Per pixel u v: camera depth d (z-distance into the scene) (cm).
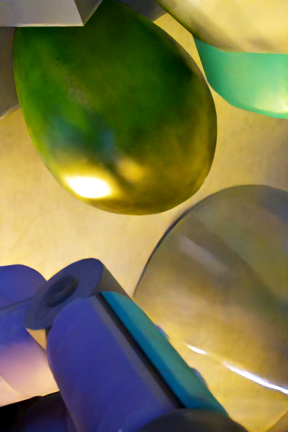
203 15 20.7
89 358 7.7
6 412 11.1
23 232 26.9
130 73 20.7
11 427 10.8
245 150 32.1
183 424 6.1
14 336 9.4
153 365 7.1
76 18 17.2
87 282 9.1
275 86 16.5
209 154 21.9
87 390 7.3
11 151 26.2
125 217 29.2
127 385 6.9
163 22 28.8
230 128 31.4
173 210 30.5
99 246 28.8
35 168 26.8
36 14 18.4
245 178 32.3
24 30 22.4
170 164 21.1
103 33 21.2
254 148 32.4
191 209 31.0
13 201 26.5
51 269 27.8
